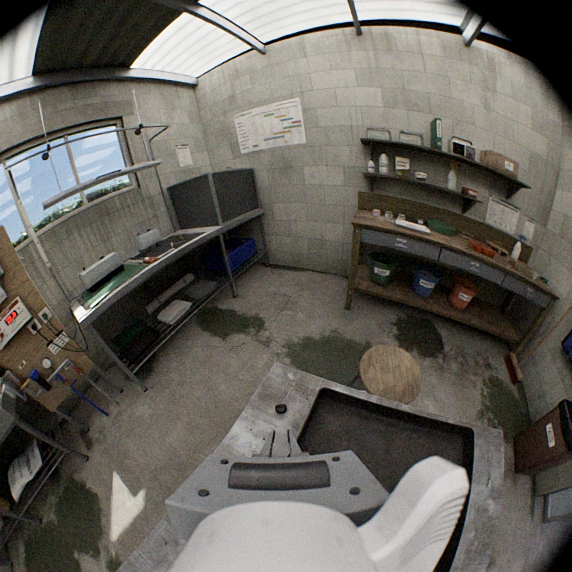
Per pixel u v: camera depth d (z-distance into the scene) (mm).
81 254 1224
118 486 839
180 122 1391
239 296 2268
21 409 828
